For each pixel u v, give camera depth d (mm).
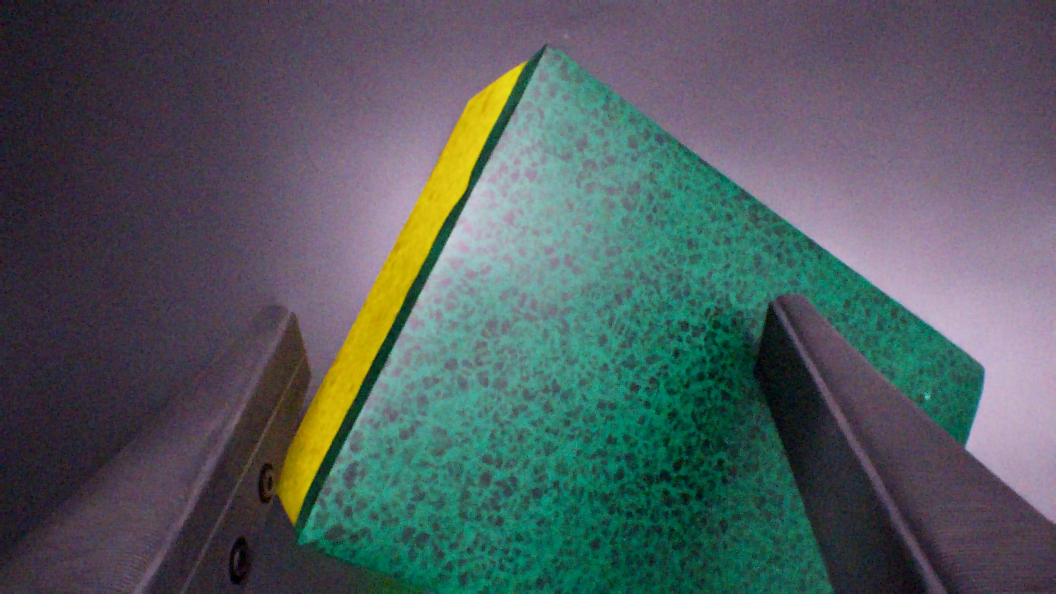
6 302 194
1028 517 65
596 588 98
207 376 87
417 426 88
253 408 86
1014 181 203
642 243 102
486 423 92
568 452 96
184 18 208
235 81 205
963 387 129
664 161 104
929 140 205
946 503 67
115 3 209
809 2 212
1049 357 195
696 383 105
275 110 204
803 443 88
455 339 90
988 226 201
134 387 190
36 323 193
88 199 199
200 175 200
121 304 194
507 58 208
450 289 90
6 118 202
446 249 90
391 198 200
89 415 189
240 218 199
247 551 82
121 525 67
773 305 99
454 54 208
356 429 85
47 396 190
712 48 209
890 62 209
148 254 196
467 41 209
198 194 200
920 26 211
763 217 111
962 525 65
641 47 209
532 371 94
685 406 104
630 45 209
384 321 98
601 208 99
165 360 192
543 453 95
